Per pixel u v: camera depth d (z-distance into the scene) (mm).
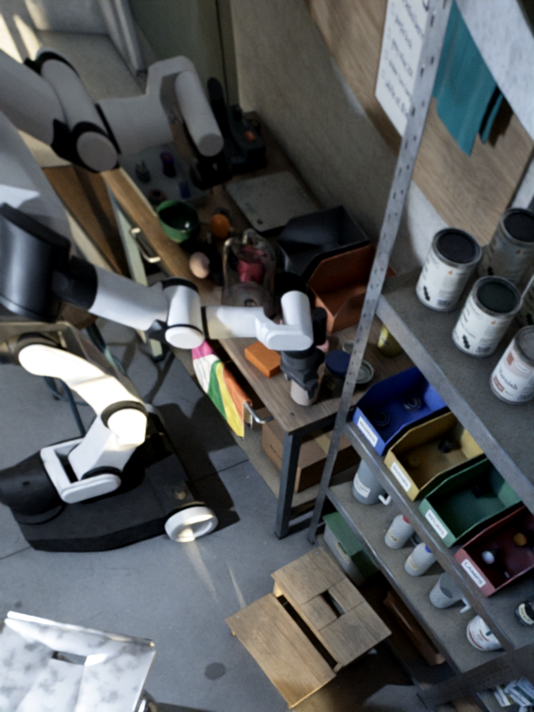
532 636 1474
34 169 1141
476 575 1461
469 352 1151
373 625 1887
